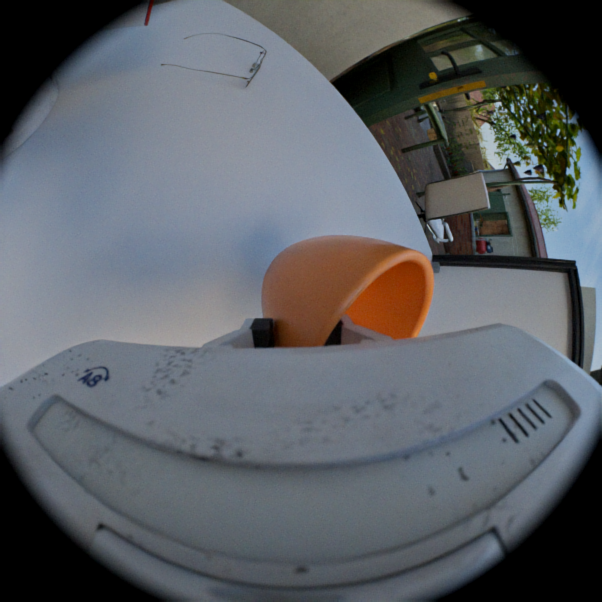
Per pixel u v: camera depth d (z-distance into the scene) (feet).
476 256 2.023
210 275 0.729
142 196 0.520
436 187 5.122
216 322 0.759
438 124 4.924
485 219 14.367
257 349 0.190
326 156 1.056
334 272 0.283
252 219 0.815
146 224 0.550
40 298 0.298
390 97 1.381
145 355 0.165
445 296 2.316
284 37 0.981
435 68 0.870
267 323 0.320
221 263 0.752
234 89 0.629
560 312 0.953
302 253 0.377
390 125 6.739
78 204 0.362
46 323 0.316
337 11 0.548
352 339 0.278
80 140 0.286
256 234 0.835
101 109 0.291
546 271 1.208
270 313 0.379
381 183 1.489
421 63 1.017
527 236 9.809
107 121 0.333
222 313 0.773
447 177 14.901
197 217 0.668
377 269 0.251
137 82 0.336
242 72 0.620
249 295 0.843
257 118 0.743
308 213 1.005
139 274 0.556
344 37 0.864
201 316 0.718
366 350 0.172
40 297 0.297
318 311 0.266
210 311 0.740
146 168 0.504
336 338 0.304
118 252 0.497
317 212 1.044
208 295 0.730
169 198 0.587
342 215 1.177
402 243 1.785
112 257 0.485
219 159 0.679
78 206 0.364
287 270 0.373
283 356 0.172
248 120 0.718
